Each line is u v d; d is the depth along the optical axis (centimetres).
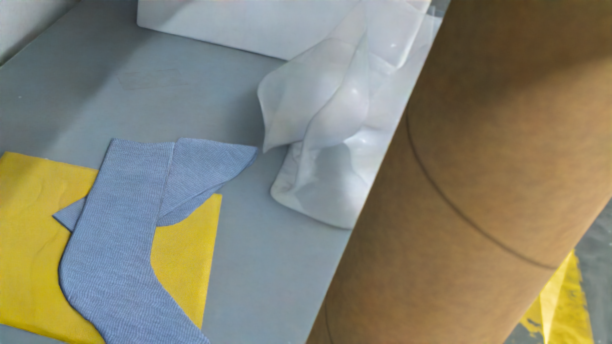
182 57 92.9
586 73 14.3
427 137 17.8
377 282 20.8
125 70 89.9
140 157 71.9
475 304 19.0
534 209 16.6
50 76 88.8
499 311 19.1
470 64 16.2
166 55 93.5
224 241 61.5
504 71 15.4
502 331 19.9
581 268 89.6
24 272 58.3
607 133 15.0
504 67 15.4
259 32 91.1
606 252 92.0
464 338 19.9
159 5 97.3
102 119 79.6
